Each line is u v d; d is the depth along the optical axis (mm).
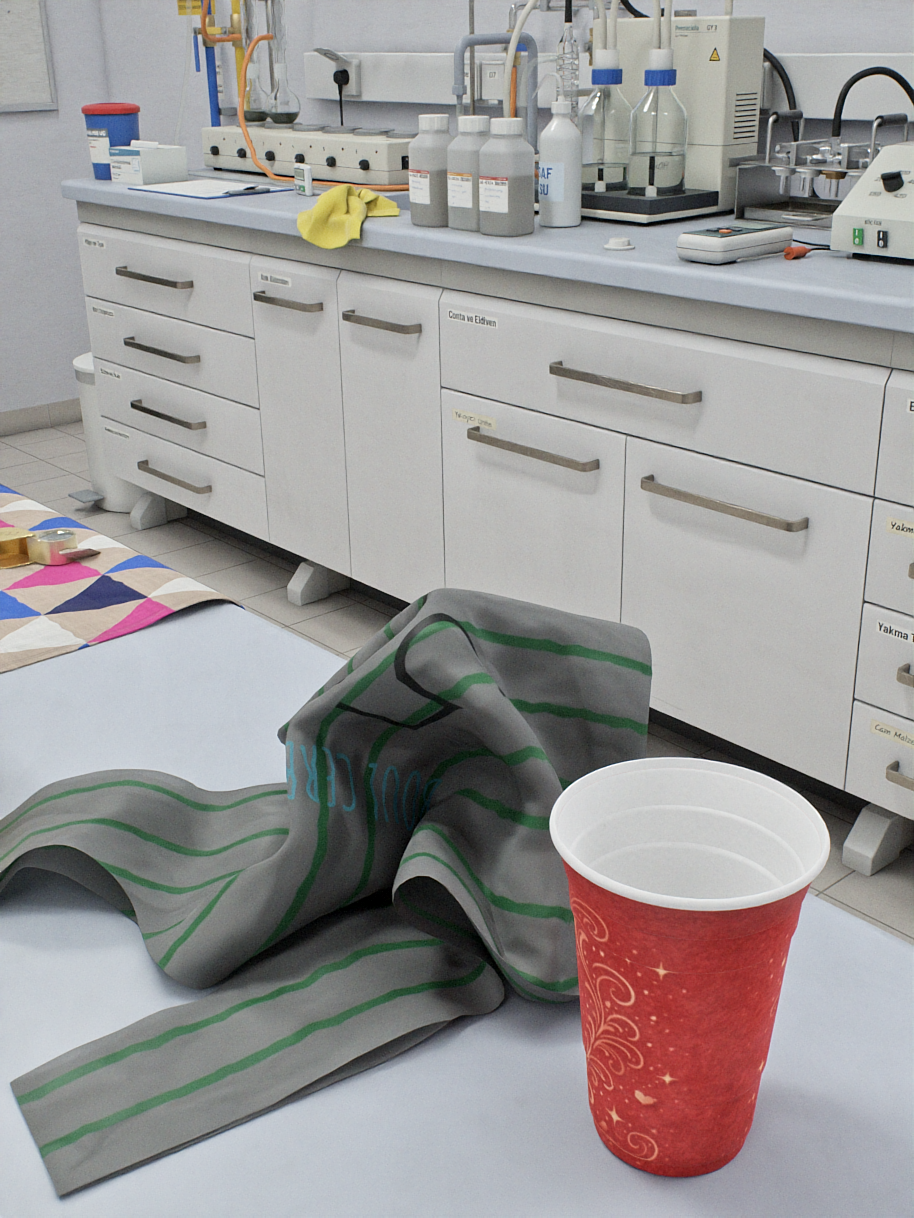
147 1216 415
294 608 3180
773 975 399
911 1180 424
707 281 1966
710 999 391
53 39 4341
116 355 3421
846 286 1839
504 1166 431
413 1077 468
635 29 2544
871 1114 449
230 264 2933
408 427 2625
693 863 446
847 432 1899
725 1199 418
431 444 2586
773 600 2074
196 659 782
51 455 4367
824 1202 416
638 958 388
